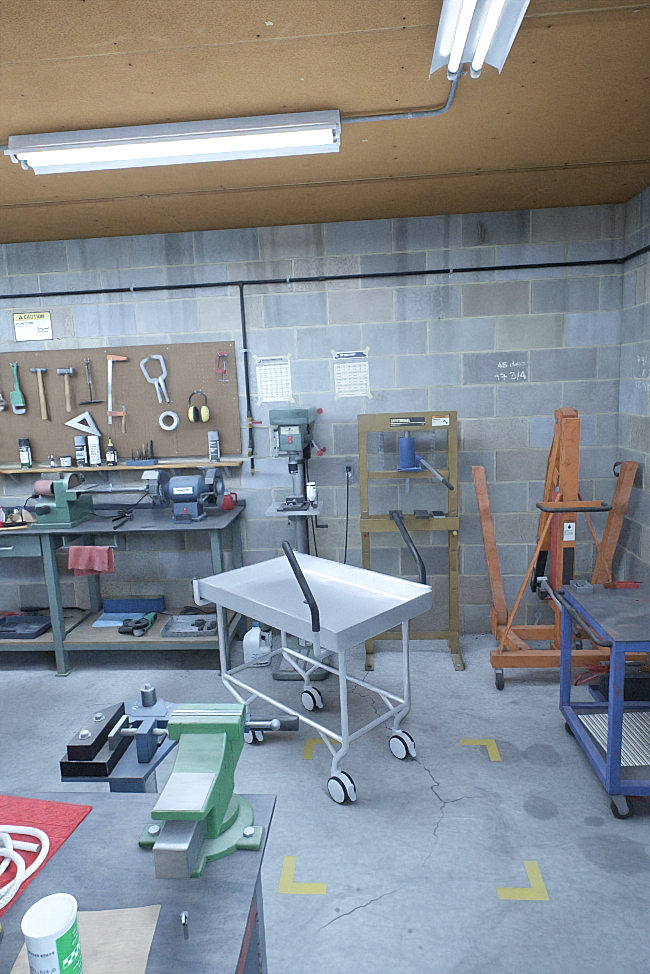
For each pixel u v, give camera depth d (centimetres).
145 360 375.4
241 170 267.6
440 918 186.3
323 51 175.3
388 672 346.3
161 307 375.7
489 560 347.9
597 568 347.4
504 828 222.4
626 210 345.0
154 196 298.1
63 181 271.6
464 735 281.7
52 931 58.5
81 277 376.4
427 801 238.5
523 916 185.8
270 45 171.3
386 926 184.4
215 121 215.8
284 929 184.9
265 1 151.5
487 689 322.6
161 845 86.9
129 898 90.5
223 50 172.8
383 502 385.8
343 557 393.8
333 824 228.3
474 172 283.7
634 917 183.8
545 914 186.1
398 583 267.4
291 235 362.8
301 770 261.2
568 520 308.5
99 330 381.0
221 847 97.9
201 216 335.2
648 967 168.2
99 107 203.4
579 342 360.6
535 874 201.2
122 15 154.6
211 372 377.6
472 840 217.3
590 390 364.7
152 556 403.6
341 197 312.2
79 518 359.9
